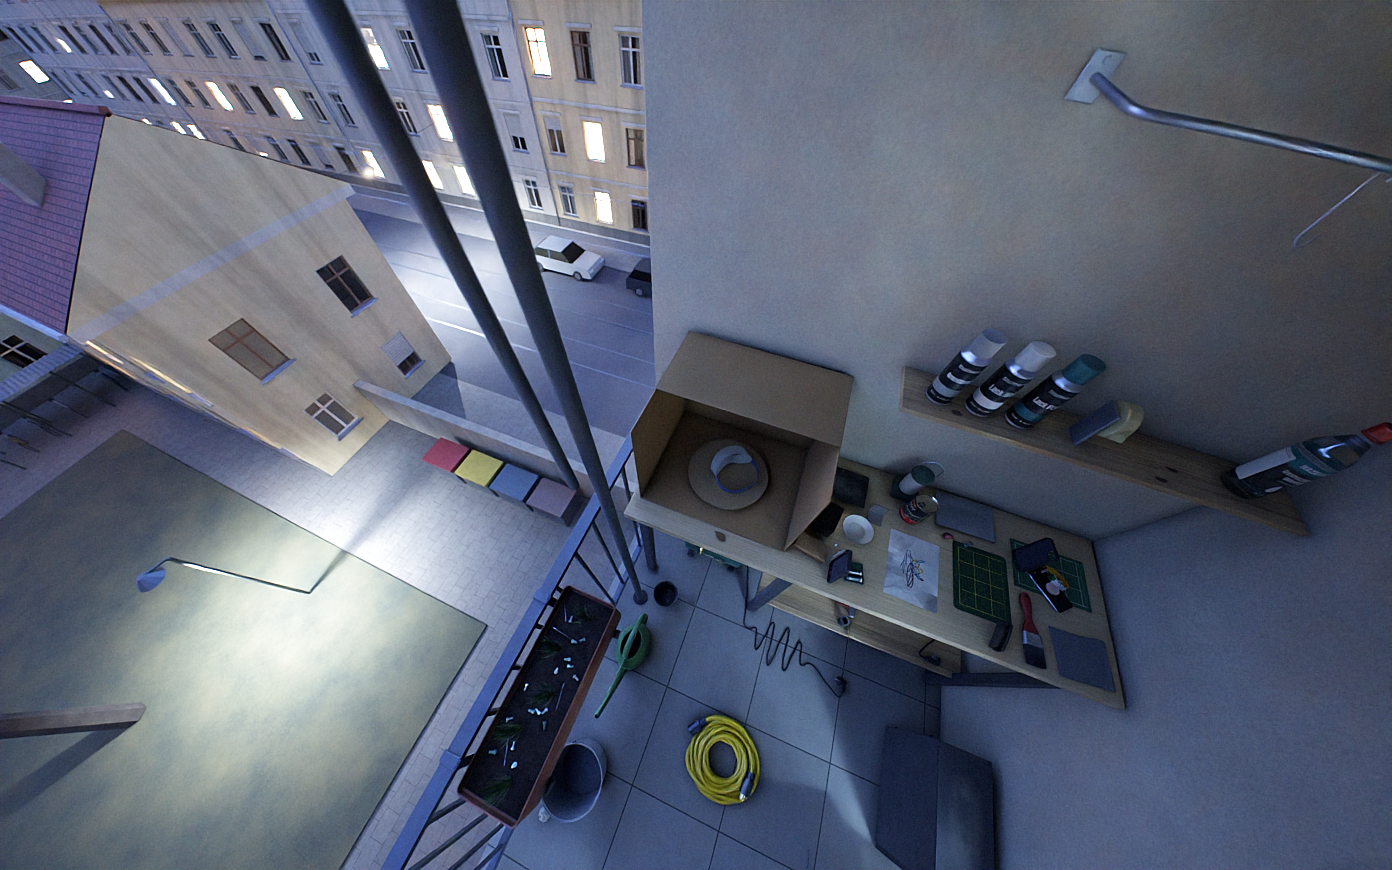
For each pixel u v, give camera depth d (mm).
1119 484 1041
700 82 693
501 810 789
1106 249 656
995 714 1411
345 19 205
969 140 617
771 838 1460
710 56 657
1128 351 771
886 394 1116
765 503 1314
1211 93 475
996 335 778
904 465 1333
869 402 1166
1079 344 800
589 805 1363
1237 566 872
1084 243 663
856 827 1479
